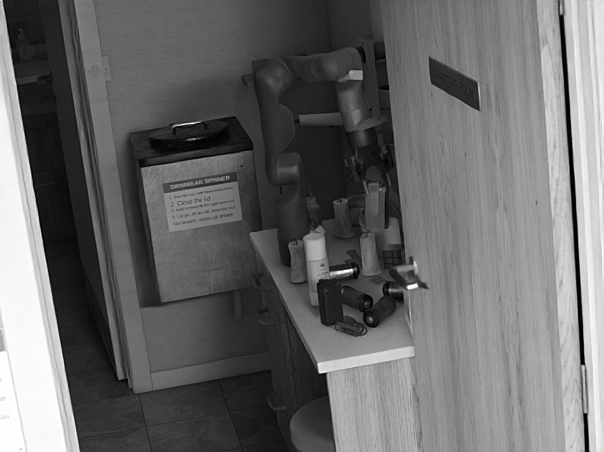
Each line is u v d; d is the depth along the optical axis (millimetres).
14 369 2512
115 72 5366
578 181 2692
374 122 3835
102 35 5320
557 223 2771
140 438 5341
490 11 2875
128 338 5641
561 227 2776
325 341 3974
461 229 3292
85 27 5287
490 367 3270
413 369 3907
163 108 5435
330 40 5466
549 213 2774
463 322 3399
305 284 4389
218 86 5449
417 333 3781
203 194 5153
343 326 4005
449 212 3352
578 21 2586
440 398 3687
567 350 2850
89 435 5408
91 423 5503
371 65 4707
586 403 2884
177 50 5385
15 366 2511
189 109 5453
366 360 3869
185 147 5150
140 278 5598
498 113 2937
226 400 5565
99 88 5357
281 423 4987
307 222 4526
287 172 4446
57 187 7429
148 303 5632
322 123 4732
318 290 4053
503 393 3216
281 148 4331
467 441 3533
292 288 4370
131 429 5419
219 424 5379
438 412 3726
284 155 4467
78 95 5491
